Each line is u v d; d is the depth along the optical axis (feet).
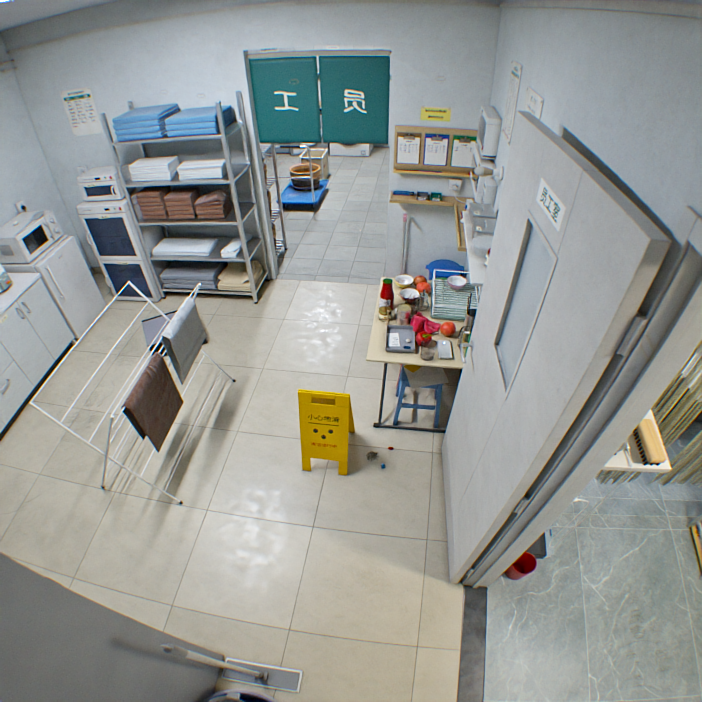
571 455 3.494
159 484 8.316
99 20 8.027
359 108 9.374
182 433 9.241
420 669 5.791
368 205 17.142
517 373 4.233
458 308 8.273
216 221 10.663
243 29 8.108
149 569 7.025
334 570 7.053
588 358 2.726
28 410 9.744
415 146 9.679
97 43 8.461
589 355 2.712
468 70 8.205
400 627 6.300
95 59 8.773
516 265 4.300
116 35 8.309
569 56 3.665
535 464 3.684
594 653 5.699
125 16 7.958
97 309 12.100
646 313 2.363
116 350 11.256
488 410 5.290
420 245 11.789
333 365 10.634
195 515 7.832
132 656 3.482
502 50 7.157
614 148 2.850
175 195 10.460
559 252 3.206
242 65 8.744
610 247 2.416
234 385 10.238
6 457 8.715
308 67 8.776
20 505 7.850
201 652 5.112
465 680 5.613
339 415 7.628
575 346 2.932
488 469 5.105
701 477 7.126
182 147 10.477
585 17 3.140
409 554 7.222
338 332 11.506
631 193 2.621
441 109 8.962
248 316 12.106
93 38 8.365
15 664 2.106
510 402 4.419
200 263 12.647
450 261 11.725
